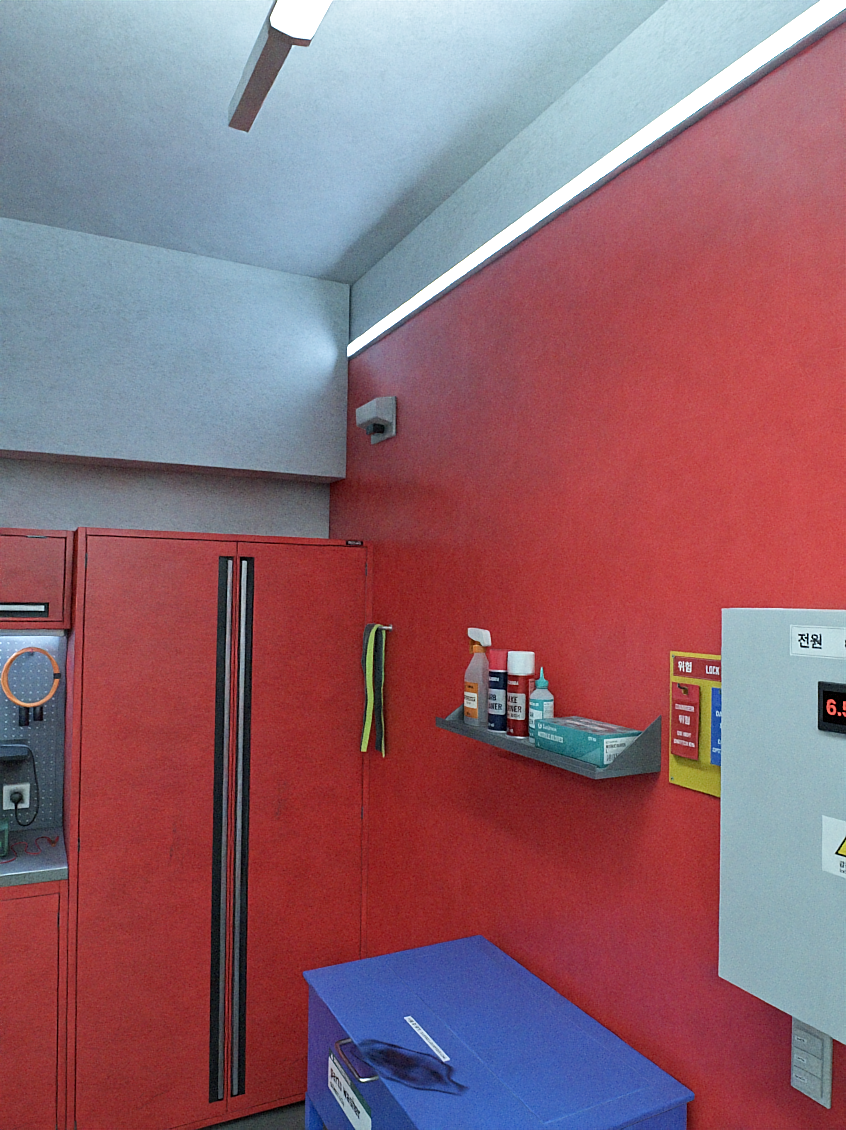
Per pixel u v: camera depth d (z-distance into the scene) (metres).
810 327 1.289
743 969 1.208
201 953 2.571
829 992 1.076
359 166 2.300
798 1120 1.252
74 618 2.471
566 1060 1.517
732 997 1.383
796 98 1.320
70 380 2.710
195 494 3.081
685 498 1.529
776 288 1.351
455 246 2.427
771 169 1.365
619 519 1.699
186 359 2.892
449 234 2.465
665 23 1.625
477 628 2.068
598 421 1.772
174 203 2.532
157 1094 2.492
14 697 2.707
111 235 2.766
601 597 1.744
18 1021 2.323
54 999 2.370
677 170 1.570
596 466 1.773
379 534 2.849
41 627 2.556
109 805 2.458
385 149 2.208
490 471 2.180
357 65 1.849
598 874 1.720
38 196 2.486
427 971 1.880
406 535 2.647
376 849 2.787
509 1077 1.460
